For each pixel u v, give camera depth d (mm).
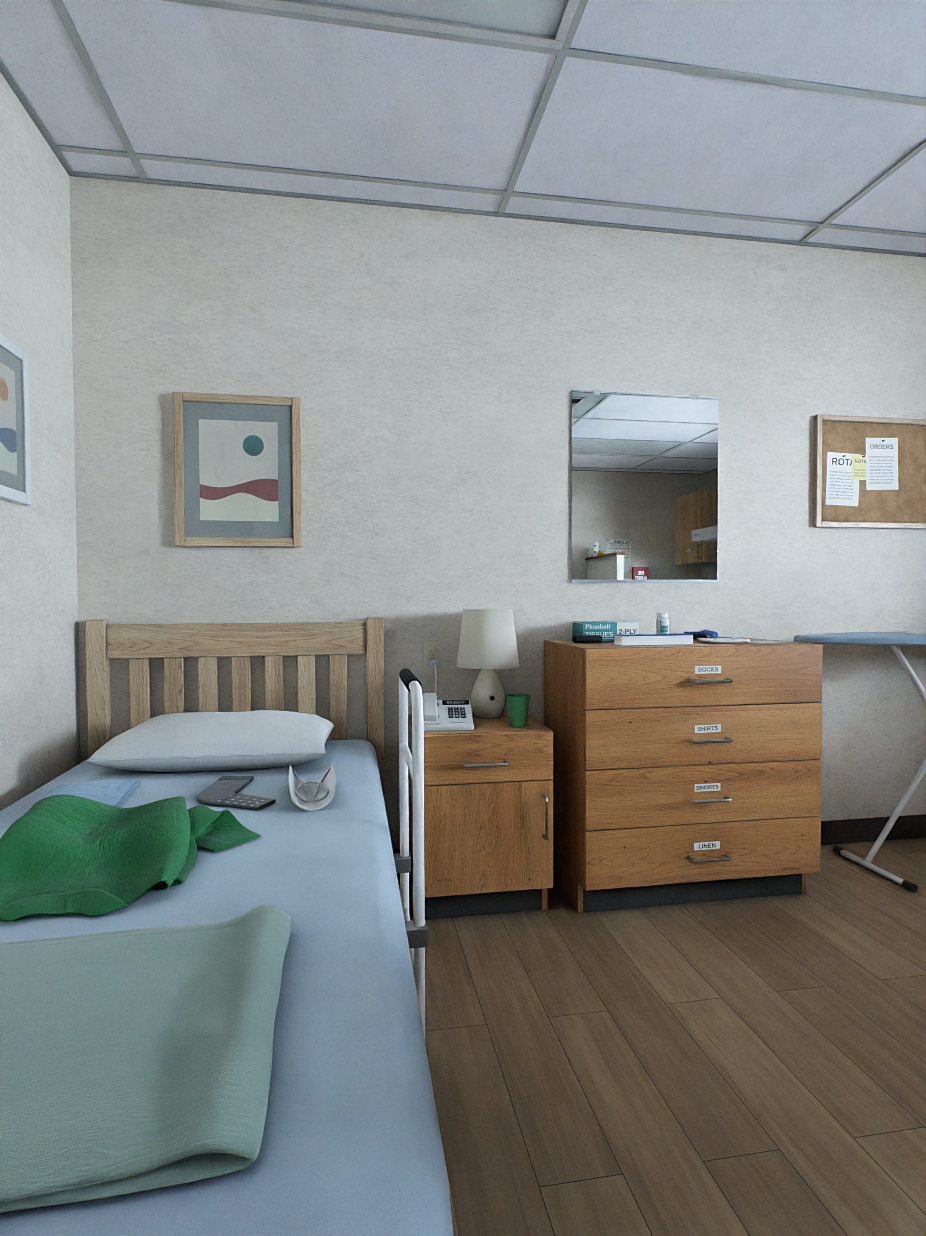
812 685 2211
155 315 2278
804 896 2282
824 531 2727
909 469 2768
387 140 2065
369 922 999
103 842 1195
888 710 2799
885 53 1744
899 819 2815
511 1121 1300
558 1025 1594
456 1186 1156
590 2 1592
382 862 1246
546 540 2531
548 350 2513
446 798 2055
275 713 2094
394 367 2418
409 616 2451
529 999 1698
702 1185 1156
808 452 2706
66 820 1228
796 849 2218
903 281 2758
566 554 2546
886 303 2747
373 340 2403
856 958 1886
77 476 2251
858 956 1897
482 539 2489
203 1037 695
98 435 2258
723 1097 1361
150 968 834
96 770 1903
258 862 1231
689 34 1683
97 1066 658
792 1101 1349
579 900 2168
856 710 2774
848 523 2718
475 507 2482
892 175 2246
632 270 2560
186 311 2295
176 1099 609
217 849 1278
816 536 2722
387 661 2442
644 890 2205
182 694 2289
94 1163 548
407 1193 547
